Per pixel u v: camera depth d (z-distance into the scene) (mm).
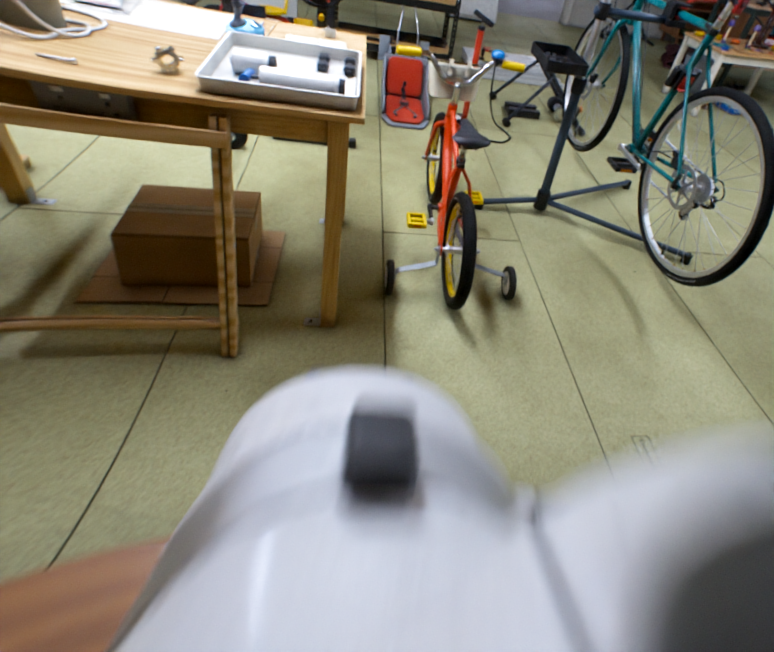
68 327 1383
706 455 58
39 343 1457
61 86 1134
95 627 369
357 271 1908
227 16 1669
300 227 2066
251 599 72
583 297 2025
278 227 2041
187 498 1189
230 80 1165
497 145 3079
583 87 2146
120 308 1586
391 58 3271
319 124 1281
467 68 1959
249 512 88
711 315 2081
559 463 1416
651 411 1623
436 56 3965
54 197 1957
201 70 1186
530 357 1711
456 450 108
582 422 1539
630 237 2468
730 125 4163
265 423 135
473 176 2698
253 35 1449
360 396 142
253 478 97
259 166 2390
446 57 3980
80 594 380
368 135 2869
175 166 2264
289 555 77
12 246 1731
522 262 2143
